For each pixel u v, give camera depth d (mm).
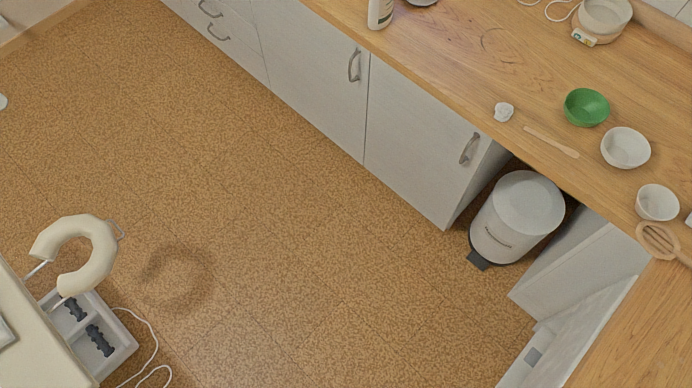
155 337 1800
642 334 946
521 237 1607
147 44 2461
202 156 2157
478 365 1747
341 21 1330
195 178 2108
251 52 2038
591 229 1276
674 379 908
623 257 1180
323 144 2178
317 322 1823
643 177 1102
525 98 1205
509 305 1843
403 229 1989
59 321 1791
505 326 1808
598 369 918
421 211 1893
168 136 2208
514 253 1759
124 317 1840
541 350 1656
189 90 2325
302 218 2016
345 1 1365
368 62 1412
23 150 2183
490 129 1178
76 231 1350
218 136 2204
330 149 2166
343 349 1778
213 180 2102
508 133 1159
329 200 2052
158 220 2020
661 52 1268
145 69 2387
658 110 1185
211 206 2046
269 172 2117
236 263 1931
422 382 1724
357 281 1892
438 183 1622
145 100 2301
